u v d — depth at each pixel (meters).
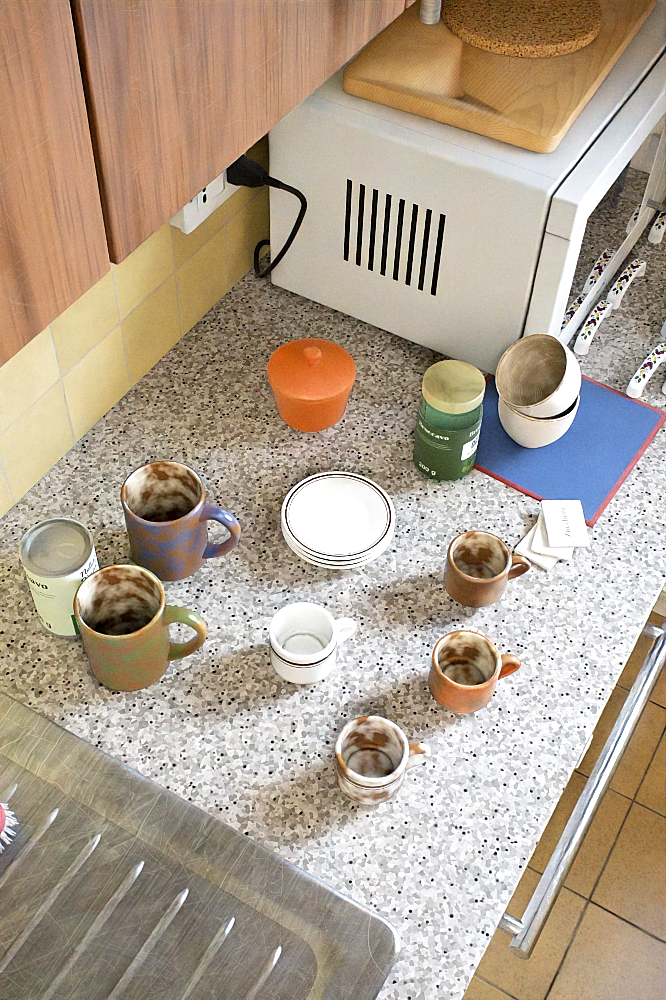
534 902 1.124
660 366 1.339
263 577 1.130
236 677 1.057
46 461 1.198
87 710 1.031
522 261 1.170
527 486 1.213
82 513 1.175
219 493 1.197
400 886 0.936
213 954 0.900
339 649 1.079
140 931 0.911
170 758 1.003
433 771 1.002
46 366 1.127
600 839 1.907
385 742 0.994
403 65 1.201
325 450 1.240
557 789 0.994
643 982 1.762
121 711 1.031
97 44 0.478
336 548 1.124
